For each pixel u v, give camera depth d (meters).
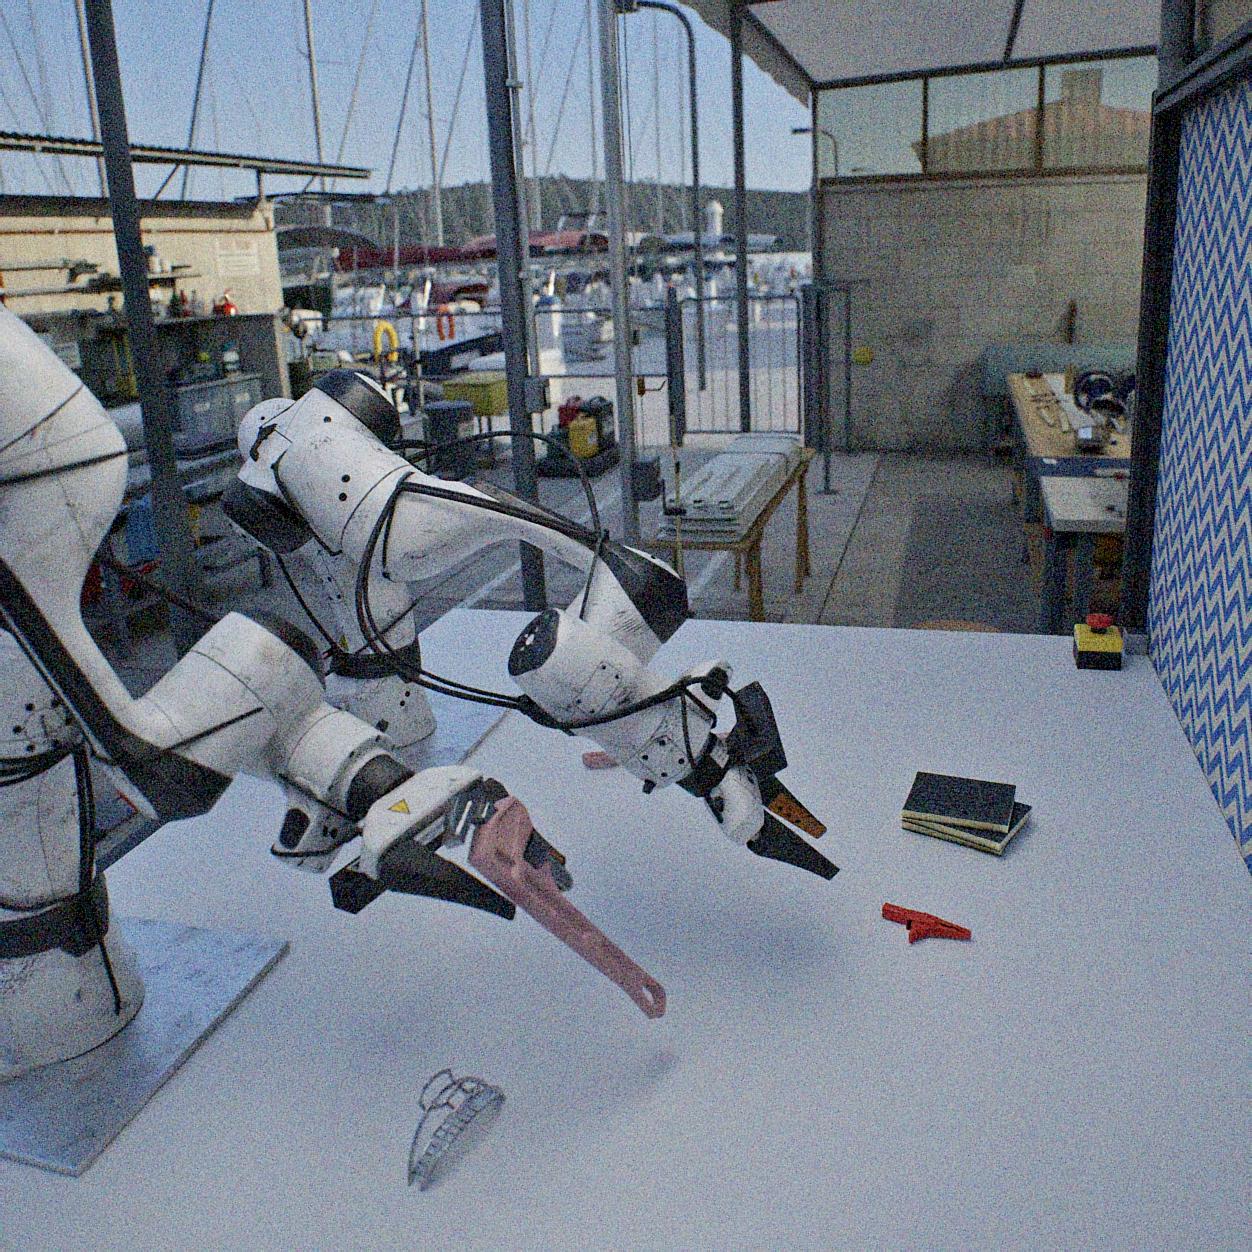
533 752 1.478
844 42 6.207
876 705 1.590
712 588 5.113
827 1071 0.880
